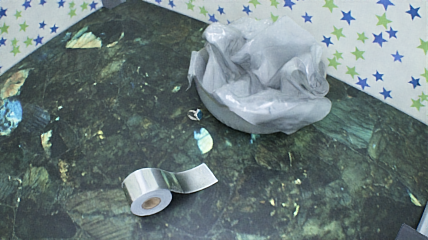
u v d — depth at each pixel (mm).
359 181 485
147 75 679
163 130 582
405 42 482
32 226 472
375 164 501
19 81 709
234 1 687
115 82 673
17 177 535
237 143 553
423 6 420
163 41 751
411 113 555
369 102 589
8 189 519
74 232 465
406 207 444
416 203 446
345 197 470
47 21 777
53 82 693
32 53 778
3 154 571
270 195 486
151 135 577
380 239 419
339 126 558
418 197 452
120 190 510
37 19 750
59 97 659
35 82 700
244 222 462
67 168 542
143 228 466
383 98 584
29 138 593
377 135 538
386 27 492
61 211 489
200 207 483
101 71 701
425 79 493
